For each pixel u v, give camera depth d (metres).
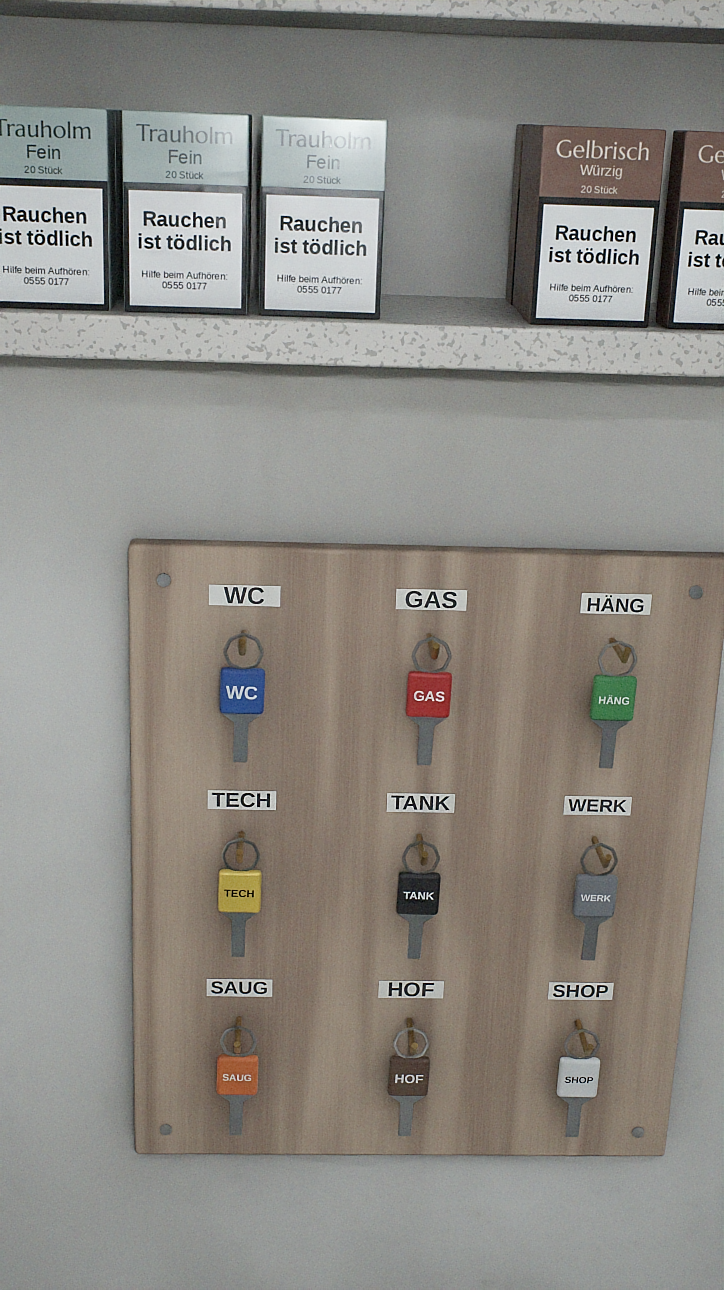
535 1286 1.059
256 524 0.884
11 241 0.706
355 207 0.707
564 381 0.866
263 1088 0.982
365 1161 1.022
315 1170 1.022
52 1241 1.031
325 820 0.926
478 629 0.892
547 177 0.706
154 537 0.884
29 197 0.700
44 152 0.695
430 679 0.880
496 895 0.946
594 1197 1.038
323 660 0.894
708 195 0.712
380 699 0.903
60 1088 0.995
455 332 0.715
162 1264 1.041
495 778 0.922
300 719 0.905
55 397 0.857
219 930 0.946
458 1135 0.999
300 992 0.962
